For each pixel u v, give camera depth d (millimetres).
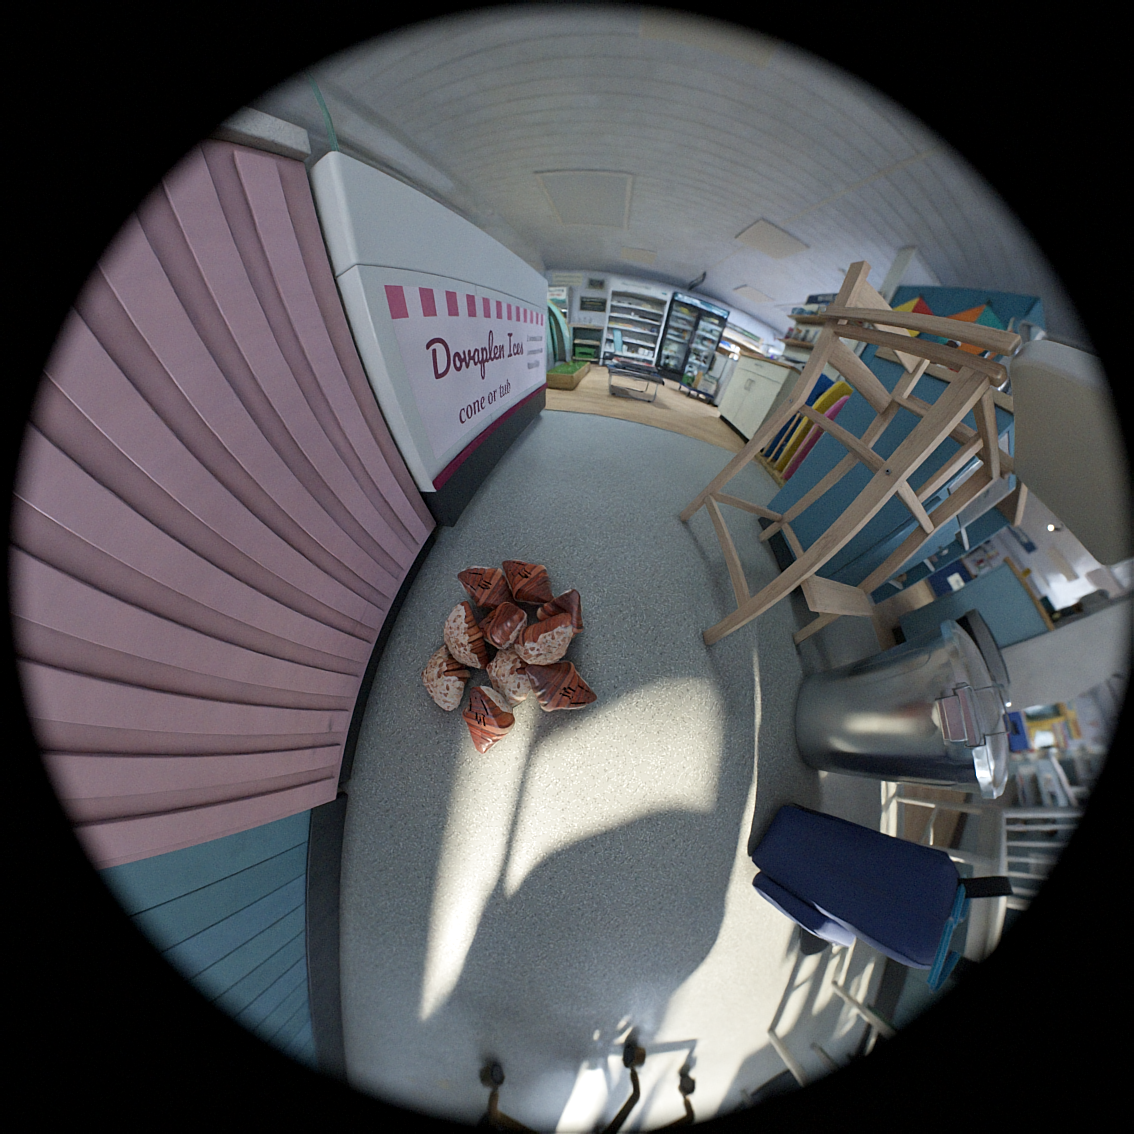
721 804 268
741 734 367
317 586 212
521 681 380
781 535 692
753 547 738
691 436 1354
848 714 211
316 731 164
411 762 291
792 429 1057
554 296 2390
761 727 370
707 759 341
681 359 3446
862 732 155
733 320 2245
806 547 547
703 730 383
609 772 335
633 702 425
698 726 389
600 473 888
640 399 1811
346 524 265
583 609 545
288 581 157
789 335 846
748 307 1716
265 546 117
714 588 609
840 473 327
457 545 623
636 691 440
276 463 109
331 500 222
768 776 287
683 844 219
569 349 2452
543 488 799
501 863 189
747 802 257
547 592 488
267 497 111
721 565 664
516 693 373
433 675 356
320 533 209
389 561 398
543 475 848
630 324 2973
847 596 252
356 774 229
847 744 178
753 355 1125
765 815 222
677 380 3568
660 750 362
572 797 300
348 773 217
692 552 683
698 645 506
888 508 218
